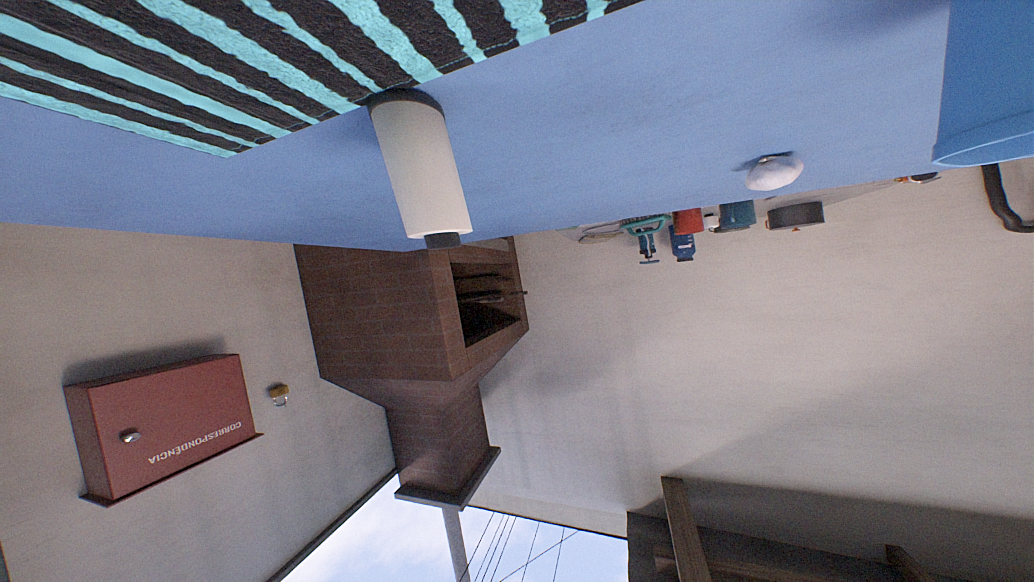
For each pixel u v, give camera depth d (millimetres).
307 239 502
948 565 1084
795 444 1203
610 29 123
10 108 135
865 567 1144
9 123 145
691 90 173
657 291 1318
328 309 956
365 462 1115
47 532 518
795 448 1204
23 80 117
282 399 888
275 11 99
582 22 115
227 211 312
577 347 1461
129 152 181
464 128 191
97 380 572
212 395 668
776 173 296
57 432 541
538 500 1611
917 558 1111
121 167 198
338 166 229
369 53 120
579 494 1530
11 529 490
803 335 1161
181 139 167
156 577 621
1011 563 1029
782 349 1187
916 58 163
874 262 1072
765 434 1234
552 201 405
